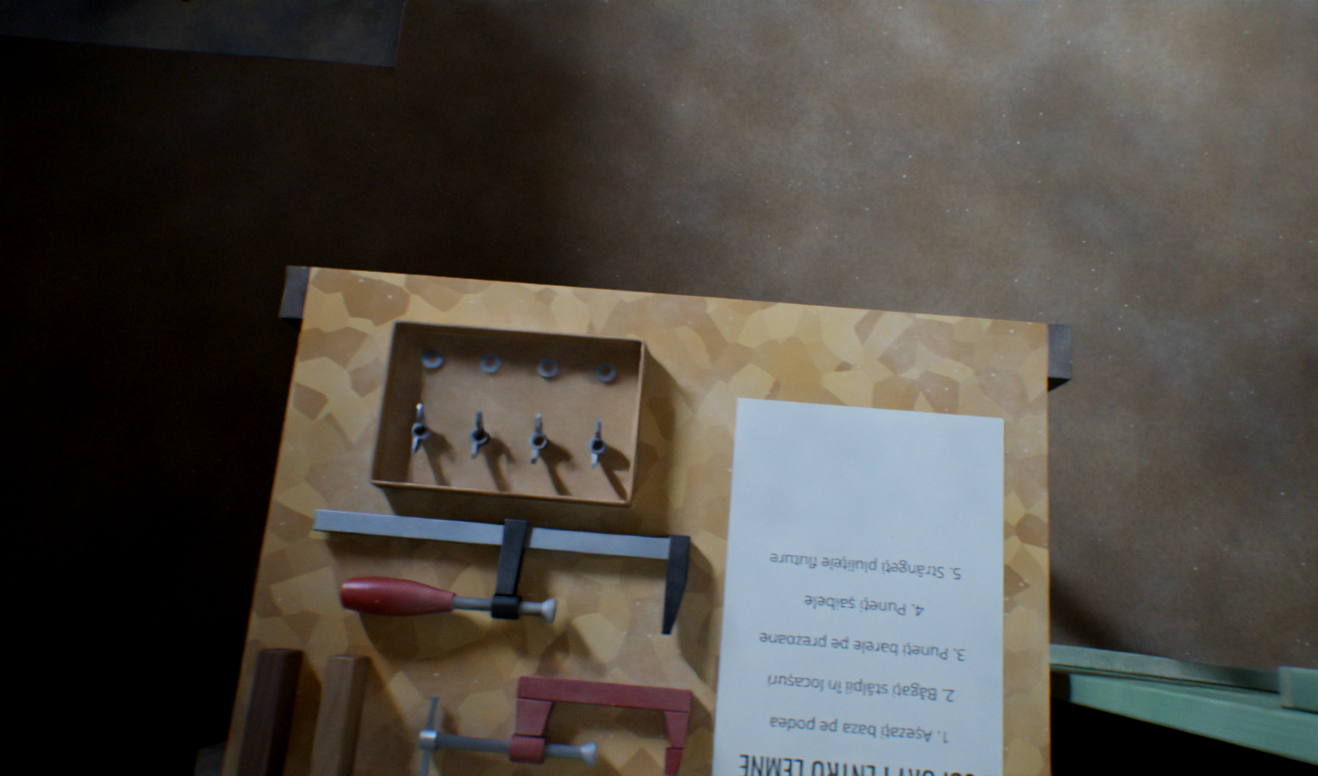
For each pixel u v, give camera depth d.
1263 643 1.273
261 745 0.650
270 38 1.489
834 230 1.412
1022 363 0.745
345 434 0.735
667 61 1.478
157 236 1.415
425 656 0.697
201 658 1.276
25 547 1.311
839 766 0.677
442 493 0.724
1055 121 1.452
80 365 1.370
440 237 1.413
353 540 0.716
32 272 1.403
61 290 1.397
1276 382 1.356
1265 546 1.303
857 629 0.699
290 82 1.473
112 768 1.245
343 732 0.652
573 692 0.678
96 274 1.402
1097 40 1.483
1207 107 1.456
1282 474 1.325
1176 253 1.401
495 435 0.731
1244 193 1.423
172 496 1.326
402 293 0.761
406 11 1.501
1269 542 1.304
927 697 0.688
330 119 1.458
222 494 1.326
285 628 0.702
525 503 0.722
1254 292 1.387
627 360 0.745
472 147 1.446
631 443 0.729
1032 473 0.725
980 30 1.488
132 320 1.386
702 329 0.753
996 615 0.701
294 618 0.703
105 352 1.375
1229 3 1.496
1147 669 1.003
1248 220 1.413
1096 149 1.441
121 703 1.263
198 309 1.389
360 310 0.758
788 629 0.699
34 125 1.458
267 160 1.443
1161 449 1.334
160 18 1.498
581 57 1.481
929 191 1.426
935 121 1.453
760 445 0.731
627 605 0.704
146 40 1.489
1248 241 1.405
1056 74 1.470
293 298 0.761
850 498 0.721
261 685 0.659
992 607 0.702
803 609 0.703
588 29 1.492
